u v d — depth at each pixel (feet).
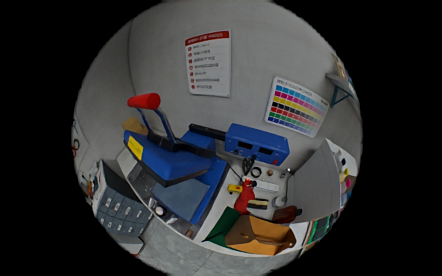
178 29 0.621
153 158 0.427
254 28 0.439
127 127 1.643
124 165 1.744
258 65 0.793
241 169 1.864
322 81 0.415
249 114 1.290
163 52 0.994
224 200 1.394
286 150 0.806
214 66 0.991
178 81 1.365
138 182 1.477
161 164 0.403
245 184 1.494
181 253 1.177
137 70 1.451
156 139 0.723
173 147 0.685
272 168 1.813
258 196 1.387
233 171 1.839
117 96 1.517
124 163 1.795
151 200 1.109
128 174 1.484
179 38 0.763
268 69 0.771
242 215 1.039
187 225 1.001
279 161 0.910
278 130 1.224
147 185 1.477
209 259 1.086
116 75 1.100
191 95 1.475
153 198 1.287
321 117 0.684
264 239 0.444
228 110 1.397
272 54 0.614
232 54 0.813
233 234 0.666
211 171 1.680
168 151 0.664
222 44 0.735
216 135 1.327
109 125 1.496
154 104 0.406
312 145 1.012
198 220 1.020
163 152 0.570
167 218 1.038
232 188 1.375
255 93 1.052
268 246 0.350
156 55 1.057
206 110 1.567
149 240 1.213
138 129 2.003
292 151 1.307
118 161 1.798
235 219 1.106
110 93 1.189
